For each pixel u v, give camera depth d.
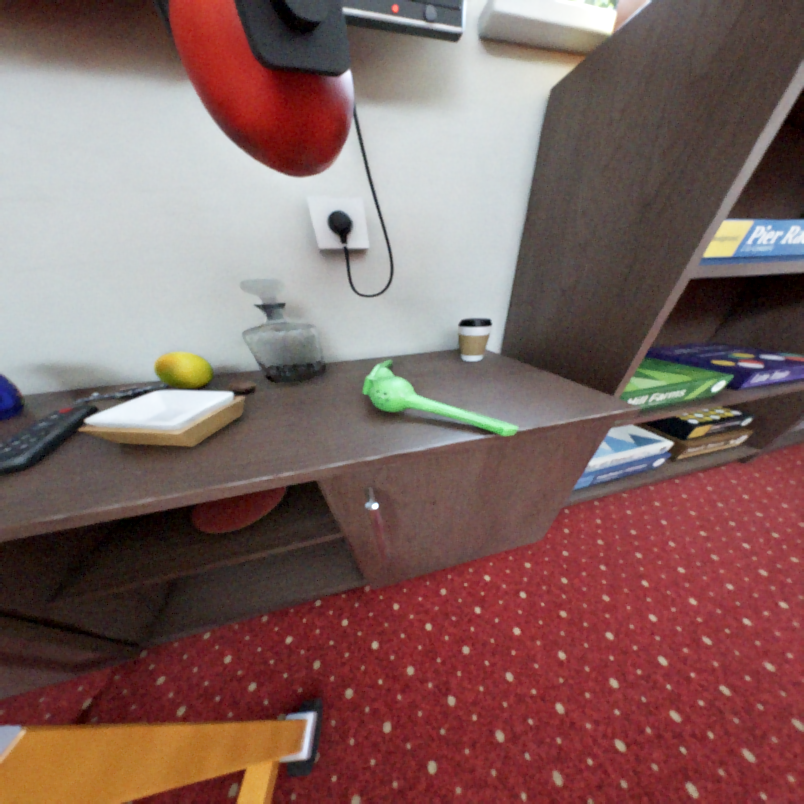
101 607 0.379
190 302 0.451
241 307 0.476
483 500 0.385
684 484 0.770
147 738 0.144
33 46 0.278
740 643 0.438
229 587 0.499
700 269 0.311
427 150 0.409
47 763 0.106
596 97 0.340
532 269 0.512
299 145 0.104
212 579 0.514
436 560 0.486
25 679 0.362
